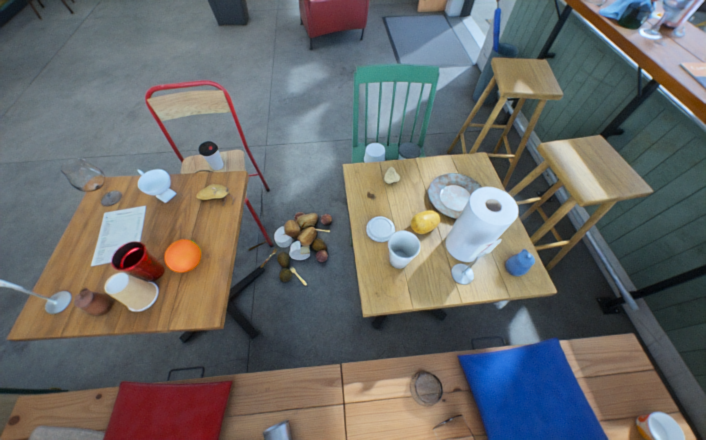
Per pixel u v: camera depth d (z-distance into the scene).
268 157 2.195
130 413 0.901
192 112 1.421
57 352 1.467
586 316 1.550
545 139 2.042
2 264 1.730
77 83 2.725
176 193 1.081
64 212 1.931
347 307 1.582
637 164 1.444
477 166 1.146
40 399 0.976
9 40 3.166
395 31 3.218
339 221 1.882
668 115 1.297
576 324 1.528
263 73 2.799
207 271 0.913
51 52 3.027
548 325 1.526
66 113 2.488
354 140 1.577
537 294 0.868
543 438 0.860
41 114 2.483
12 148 2.261
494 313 1.561
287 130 2.357
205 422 0.895
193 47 3.067
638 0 1.149
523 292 0.871
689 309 1.277
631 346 1.055
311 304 1.592
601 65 1.589
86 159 2.193
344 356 1.451
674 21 1.143
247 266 1.715
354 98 1.397
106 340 1.497
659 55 1.062
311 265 1.717
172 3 3.645
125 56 2.977
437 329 1.518
